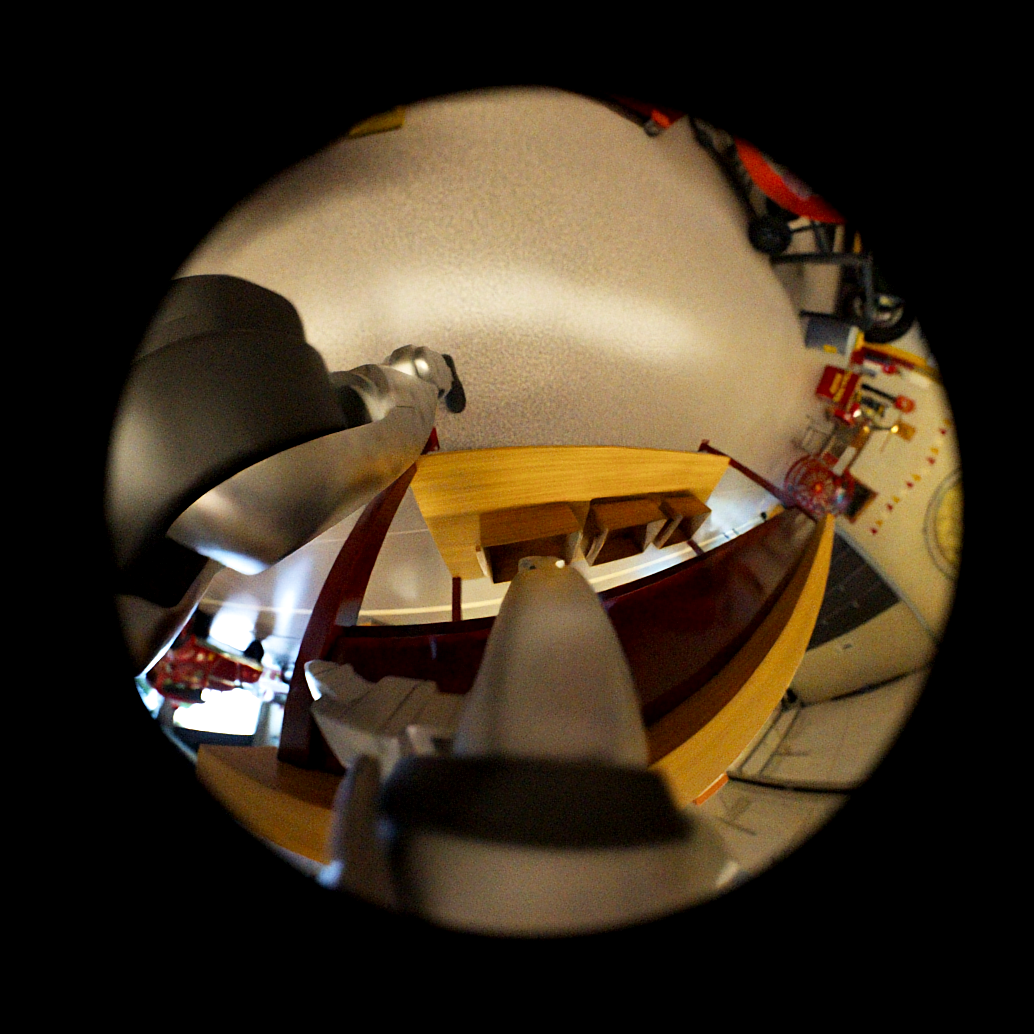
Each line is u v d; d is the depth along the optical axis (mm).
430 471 501
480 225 211
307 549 758
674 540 986
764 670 75
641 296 409
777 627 109
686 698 112
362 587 205
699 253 254
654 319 470
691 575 228
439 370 279
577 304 426
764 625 142
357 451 66
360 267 197
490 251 275
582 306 431
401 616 1551
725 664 128
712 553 283
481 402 597
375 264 209
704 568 237
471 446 697
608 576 1944
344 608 161
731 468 1249
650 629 174
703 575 227
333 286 199
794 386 730
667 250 272
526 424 692
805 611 102
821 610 1934
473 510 635
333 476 54
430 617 1670
